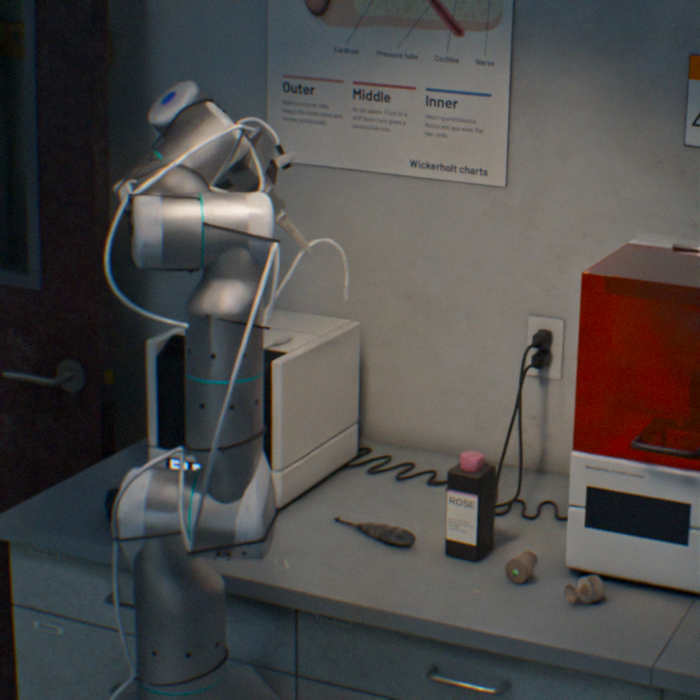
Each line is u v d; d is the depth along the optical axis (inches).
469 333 111.49
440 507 103.54
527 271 109.06
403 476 108.09
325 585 90.75
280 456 100.17
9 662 122.15
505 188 108.40
